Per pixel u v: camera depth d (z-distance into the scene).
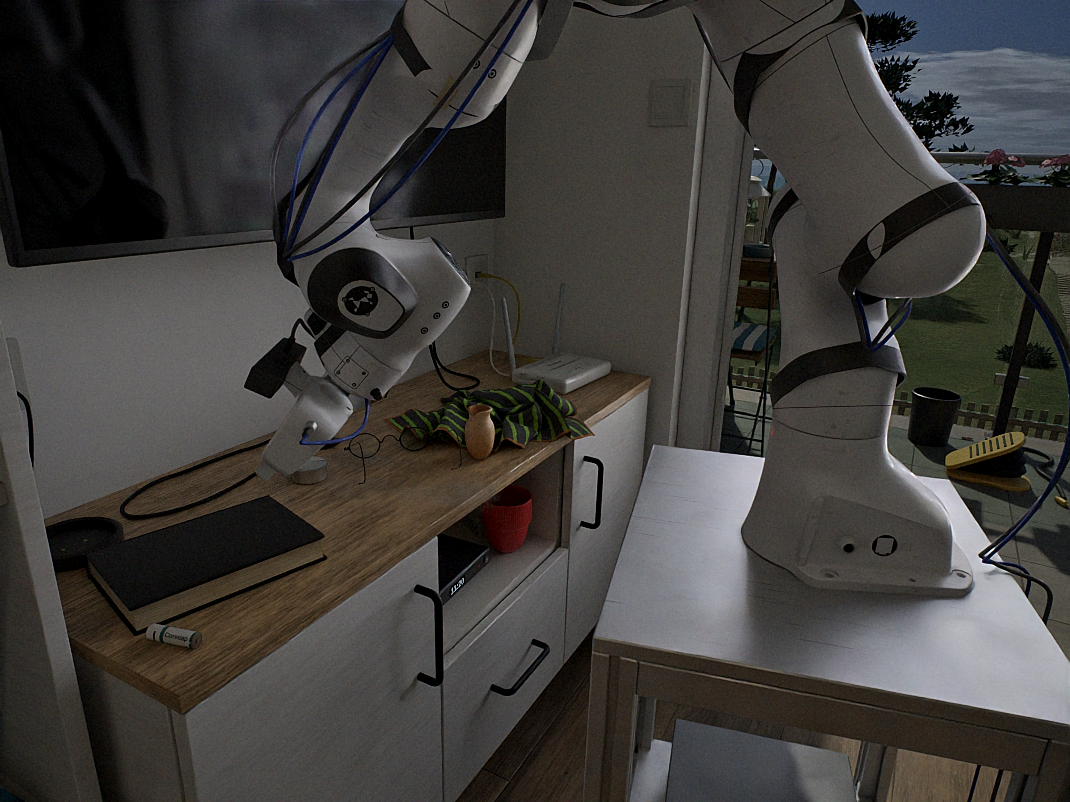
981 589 0.704
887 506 0.695
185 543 0.759
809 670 0.584
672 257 1.439
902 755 1.355
